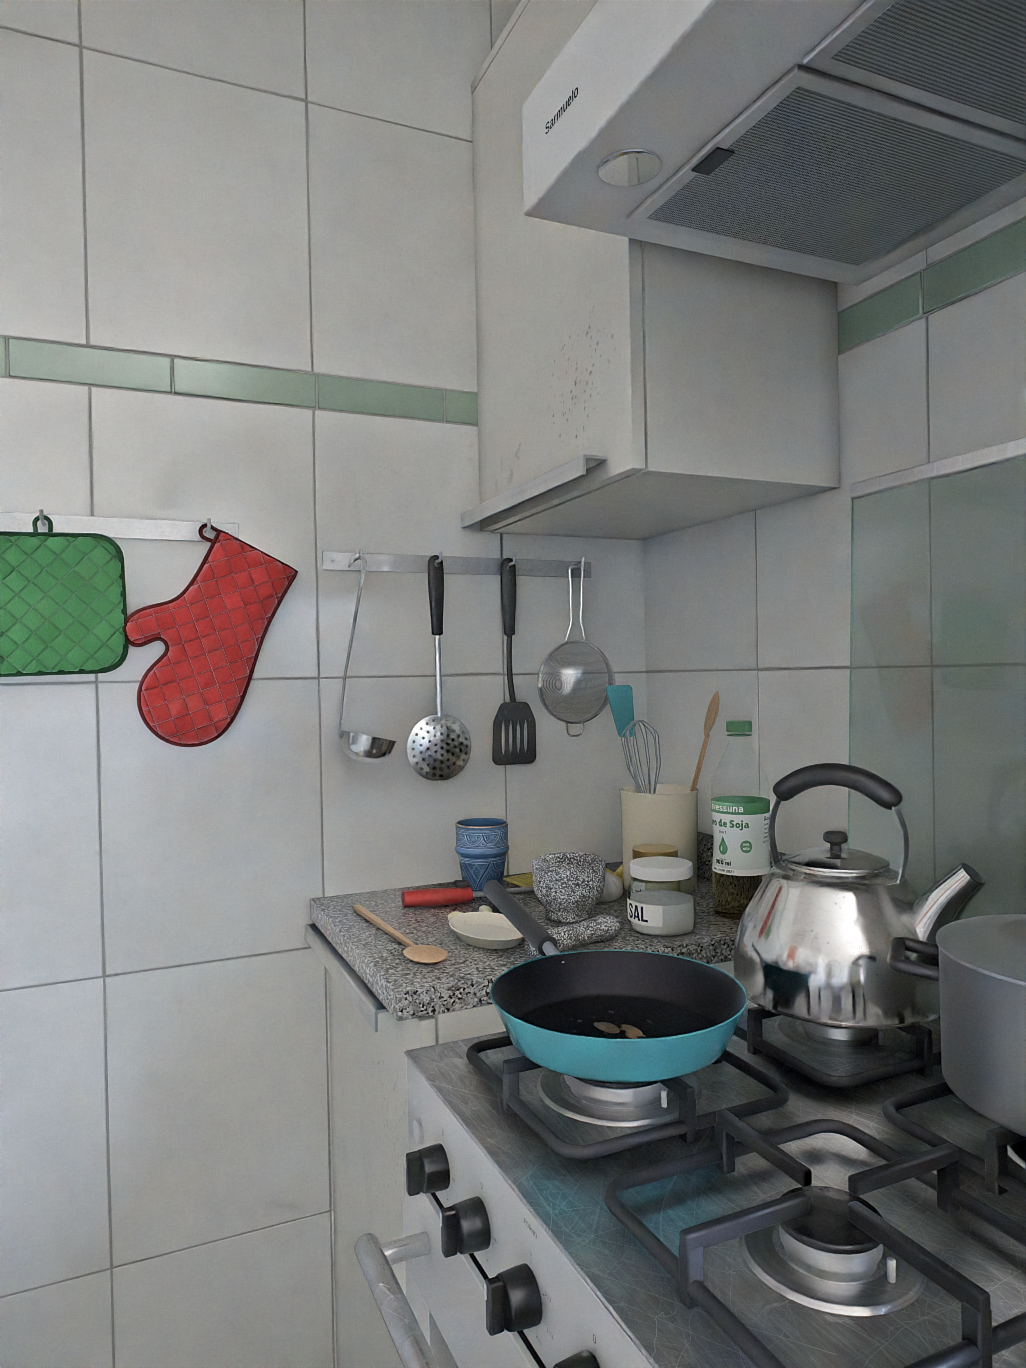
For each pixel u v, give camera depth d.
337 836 1.353
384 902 1.304
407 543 1.397
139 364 1.238
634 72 0.730
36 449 1.187
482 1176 0.683
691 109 0.757
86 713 1.213
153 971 1.249
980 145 0.807
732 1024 0.708
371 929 1.165
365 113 1.367
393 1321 0.685
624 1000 0.851
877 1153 0.640
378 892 1.365
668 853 1.212
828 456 1.138
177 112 1.257
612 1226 0.578
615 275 1.046
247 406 1.298
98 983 1.220
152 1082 1.248
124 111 1.229
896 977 0.782
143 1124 1.243
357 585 1.364
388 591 1.384
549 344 1.204
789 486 1.132
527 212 0.921
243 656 1.258
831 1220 0.538
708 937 1.102
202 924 1.274
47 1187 1.196
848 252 1.009
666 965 0.861
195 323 1.268
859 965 0.783
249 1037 1.302
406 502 1.396
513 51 1.287
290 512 1.323
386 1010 0.982
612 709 1.417
